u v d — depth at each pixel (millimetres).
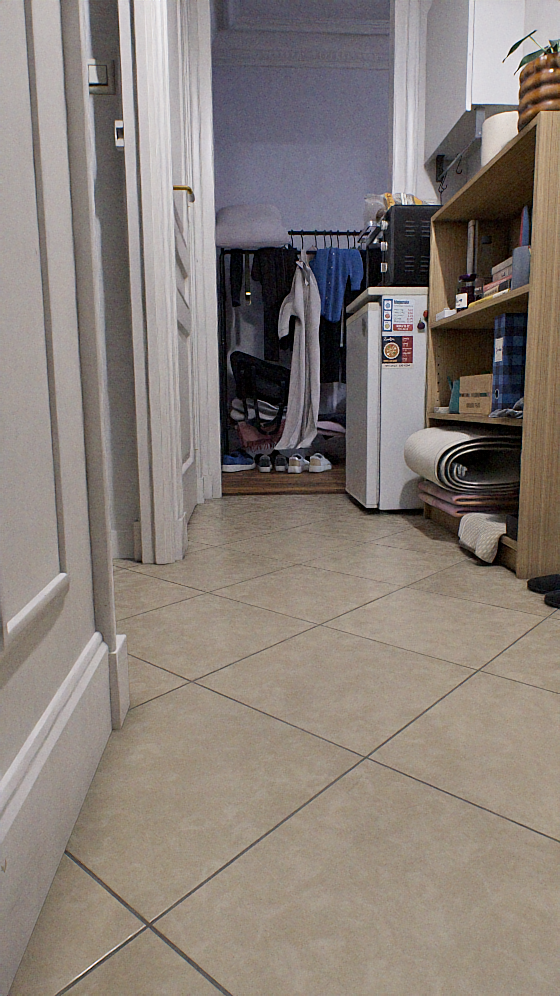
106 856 618
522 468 1518
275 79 4431
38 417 603
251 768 764
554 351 1473
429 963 498
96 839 642
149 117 1560
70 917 545
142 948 514
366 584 1519
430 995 471
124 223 1671
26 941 517
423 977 486
